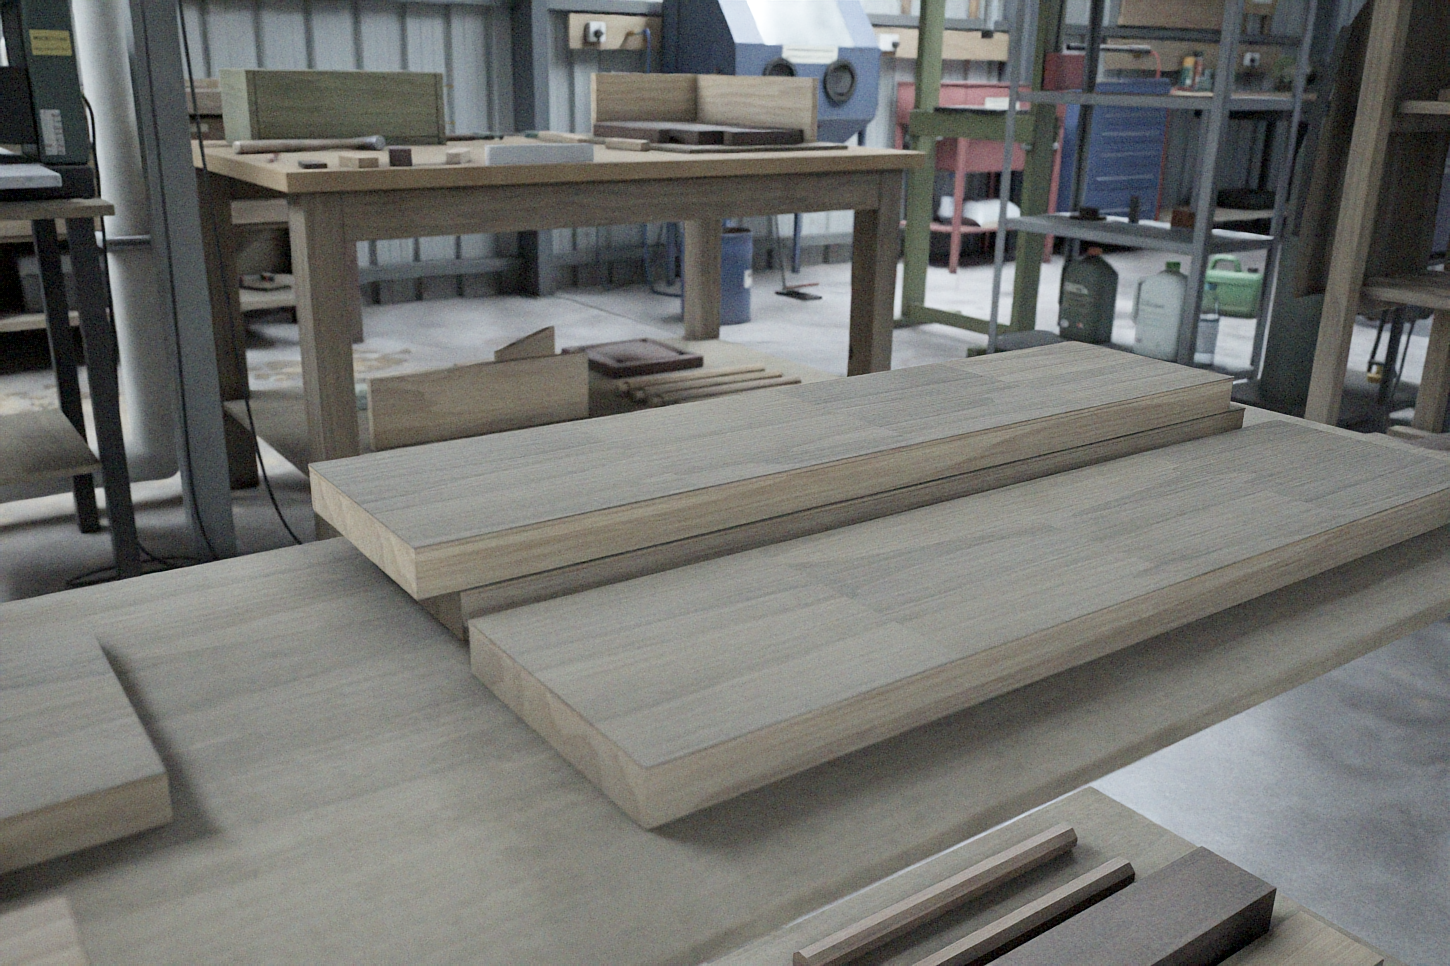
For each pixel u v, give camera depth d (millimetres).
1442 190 3447
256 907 382
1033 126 4325
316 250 2206
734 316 5000
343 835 418
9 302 4172
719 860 409
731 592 556
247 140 2636
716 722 445
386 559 565
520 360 2707
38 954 309
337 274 2239
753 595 553
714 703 458
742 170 2648
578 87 5526
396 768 459
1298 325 3408
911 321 5036
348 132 2728
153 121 2205
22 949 311
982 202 6538
